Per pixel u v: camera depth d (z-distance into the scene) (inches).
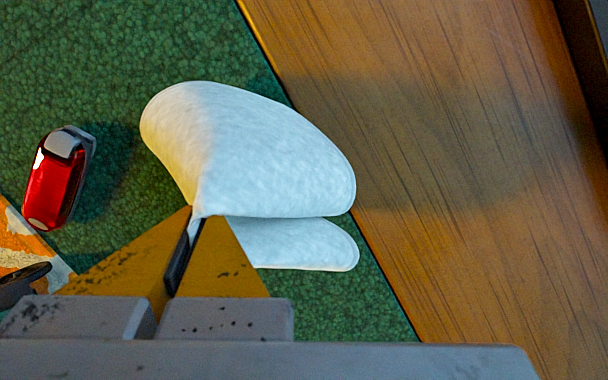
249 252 4.75
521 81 8.04
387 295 9.70
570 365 10.09
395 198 8.92
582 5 7.02
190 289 3.03
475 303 9.66
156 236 3.66
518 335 9.89
